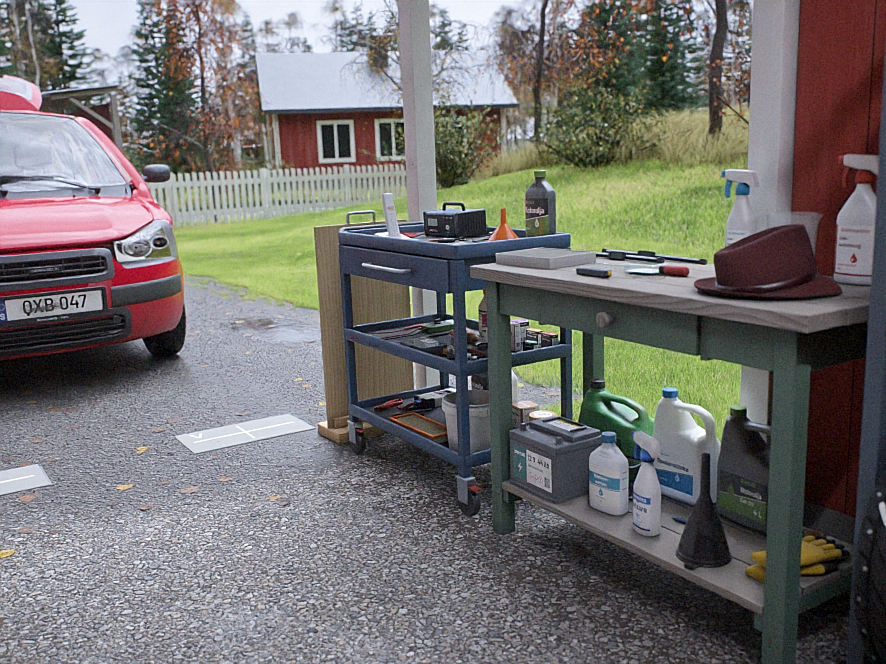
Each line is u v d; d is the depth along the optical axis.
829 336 1.734
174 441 3.621
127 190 5.295
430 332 3.287
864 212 1.879
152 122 44.507
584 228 8.876
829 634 2.021
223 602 2.276
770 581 1.795
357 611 2.205
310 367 4.824
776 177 2.154
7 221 4.417
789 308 1.679
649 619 2.115
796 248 1.820
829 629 2.042
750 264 1.810
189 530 2.733
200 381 4.607
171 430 3.773
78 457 3.466
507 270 2.377
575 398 4.023
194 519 2.816
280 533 2.685
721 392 3.894
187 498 2.996
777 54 2.103
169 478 3.195
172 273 4.805
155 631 2.147
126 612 2.244
